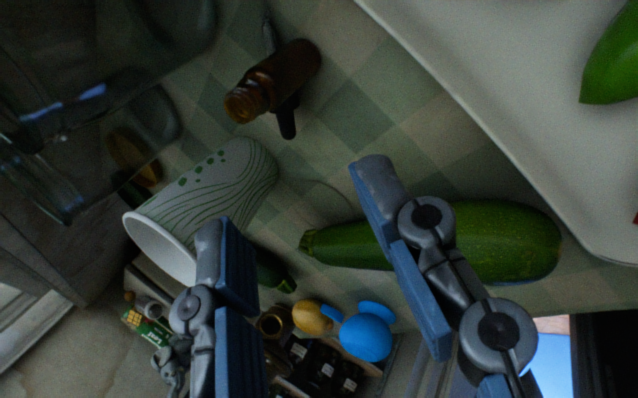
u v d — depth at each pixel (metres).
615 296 0.198
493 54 0.138
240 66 0.216
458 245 0.171
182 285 1.128
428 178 0.209
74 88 0.306
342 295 0.377
